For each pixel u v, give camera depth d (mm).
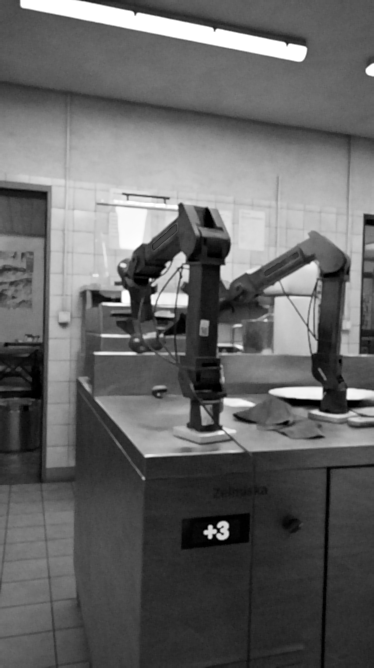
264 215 3992
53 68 3213
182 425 1136
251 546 900
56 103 3525
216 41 2716
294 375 1735
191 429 1010
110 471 1209
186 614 903
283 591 958
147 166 3720
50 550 2514
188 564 902
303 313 1811
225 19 2651
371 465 1010
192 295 1013
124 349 1618
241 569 932
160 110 3738
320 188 4136
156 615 887
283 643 960
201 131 3833
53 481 3578
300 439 1025
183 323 1395
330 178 4160
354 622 1003
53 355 3558
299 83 3327
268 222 4006
